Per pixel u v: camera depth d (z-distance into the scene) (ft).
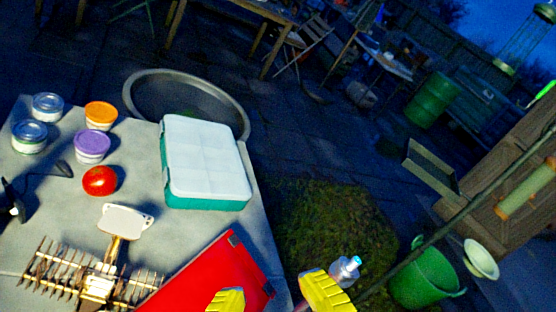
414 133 16.161
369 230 7.670
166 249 1.914
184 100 4.190
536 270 10.968
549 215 8.240
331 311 0.606
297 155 8.737
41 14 7.685
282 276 2.202
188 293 1.450
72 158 2.046
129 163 2.276
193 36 11.498
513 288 9.032
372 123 14.036
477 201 3.169
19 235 1.504
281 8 10.961
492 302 7.886
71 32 7.772
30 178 1.774
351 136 11.705
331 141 10.518
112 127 2.457
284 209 6.765
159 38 10.034
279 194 6.991
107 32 8.713
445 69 26.890
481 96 20.441
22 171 1.776
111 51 8.055
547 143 8.060
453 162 15.851
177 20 9.183
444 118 23.497
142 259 1.785
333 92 14.652
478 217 9.422
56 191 1.809
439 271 6.597
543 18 3.031
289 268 5.602
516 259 10.779
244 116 4.207
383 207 8.904
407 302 6.112
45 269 1.427
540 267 11.390
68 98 6.004
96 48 7.822
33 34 6.898
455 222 3.347
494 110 19.525
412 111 17.892
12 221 1.533
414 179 11.571
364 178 9.670
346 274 1.221
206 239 2.118
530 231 8.589
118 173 2.158
